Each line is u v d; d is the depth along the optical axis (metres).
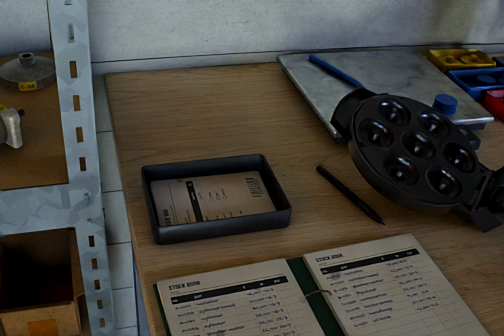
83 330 0.979
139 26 0.994
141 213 0.720
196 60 1.064
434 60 1.132
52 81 0.866
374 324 0.587
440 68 1.114
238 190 0.760
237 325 0.574
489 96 1.011
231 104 0.962
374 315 0.597
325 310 0.609
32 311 0.852
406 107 0.835
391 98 0.838
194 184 0.763
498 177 0.767
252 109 0.954
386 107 0.839
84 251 0.731
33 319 0.921
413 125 0.815
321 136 0.902
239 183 0.772
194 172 0.780
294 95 1.006
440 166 0.772
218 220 0.676
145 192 0.718
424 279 0.645
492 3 1.180
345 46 1.139
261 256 0.674
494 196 0.726
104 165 1.136
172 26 1.012
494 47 1.252
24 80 0.834
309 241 0.701
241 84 1.024
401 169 0.745
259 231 0.707
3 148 0.718
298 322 0.583
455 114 0.927
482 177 0.787
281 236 0.705
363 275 0.645
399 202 0.736
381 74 1.026
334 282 0.633
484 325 0.607
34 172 0.682
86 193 0.683
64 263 1.085
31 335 0.940
